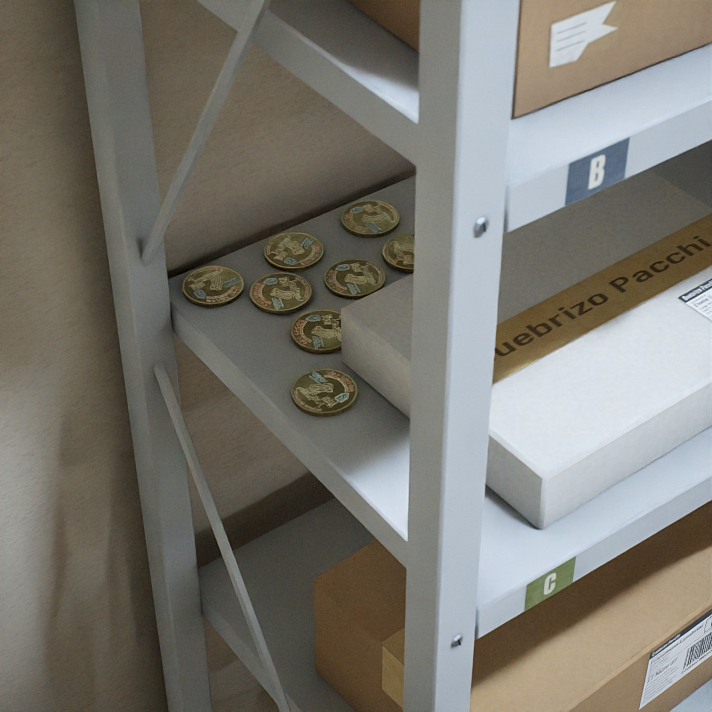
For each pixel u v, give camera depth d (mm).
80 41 1141
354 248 1353
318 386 1215
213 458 1522
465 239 831
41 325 1302
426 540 992
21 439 1358
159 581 1504
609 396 1130
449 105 780
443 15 755
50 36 1156
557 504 1098
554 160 849
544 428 1105
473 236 834
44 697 1566
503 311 1202
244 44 967
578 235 1274
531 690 1286
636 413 1116
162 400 1349
